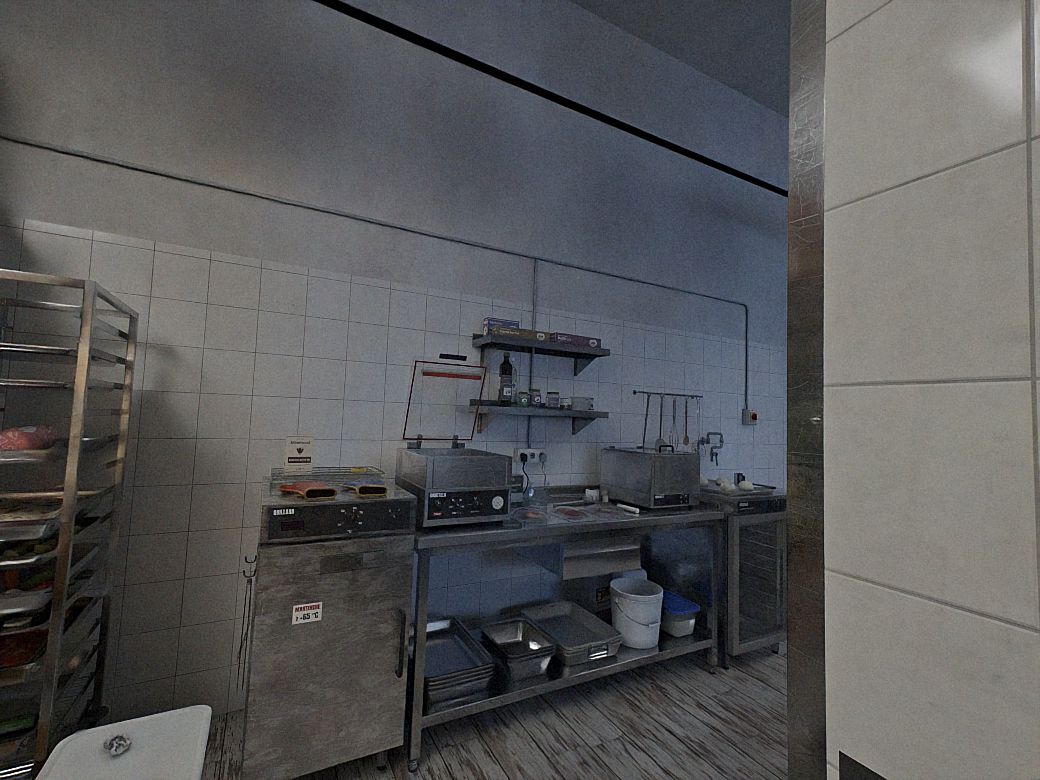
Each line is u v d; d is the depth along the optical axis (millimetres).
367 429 2414
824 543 518
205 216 2117
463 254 2700
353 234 2416
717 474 3639
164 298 2036
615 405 3188
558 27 3073
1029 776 378
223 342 2131
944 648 426
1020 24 410
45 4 1896
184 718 1377
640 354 3311
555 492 2904
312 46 2357
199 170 2113
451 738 1975
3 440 1396
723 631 2598
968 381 422
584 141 3142
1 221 1811
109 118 1973
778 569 2853
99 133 1956
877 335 486
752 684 2480
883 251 486
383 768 1792
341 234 2388
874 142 501
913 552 449
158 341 2021
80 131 1928
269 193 2241
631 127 3344
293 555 1585
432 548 1847
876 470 479
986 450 409
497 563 2732
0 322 1646
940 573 431
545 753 1909
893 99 488
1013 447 395
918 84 471
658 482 2566
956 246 436
